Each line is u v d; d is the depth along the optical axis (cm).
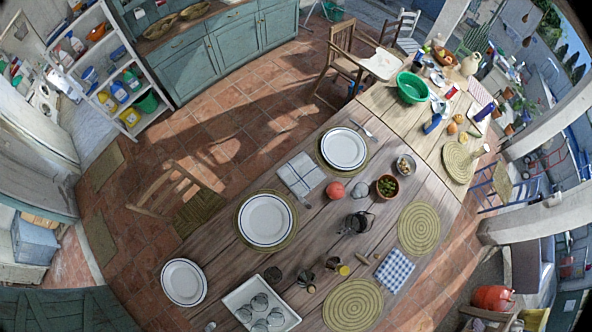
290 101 203.0
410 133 105.1
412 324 123.1
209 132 189.7
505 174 127.6
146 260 144.1
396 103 112.8
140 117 182.4
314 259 82.2
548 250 72.1
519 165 180.1
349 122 106.7
